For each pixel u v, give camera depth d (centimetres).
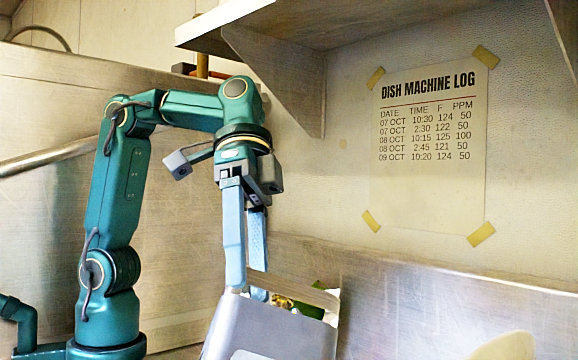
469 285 63.8
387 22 76.0
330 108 92.4
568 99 59.0
